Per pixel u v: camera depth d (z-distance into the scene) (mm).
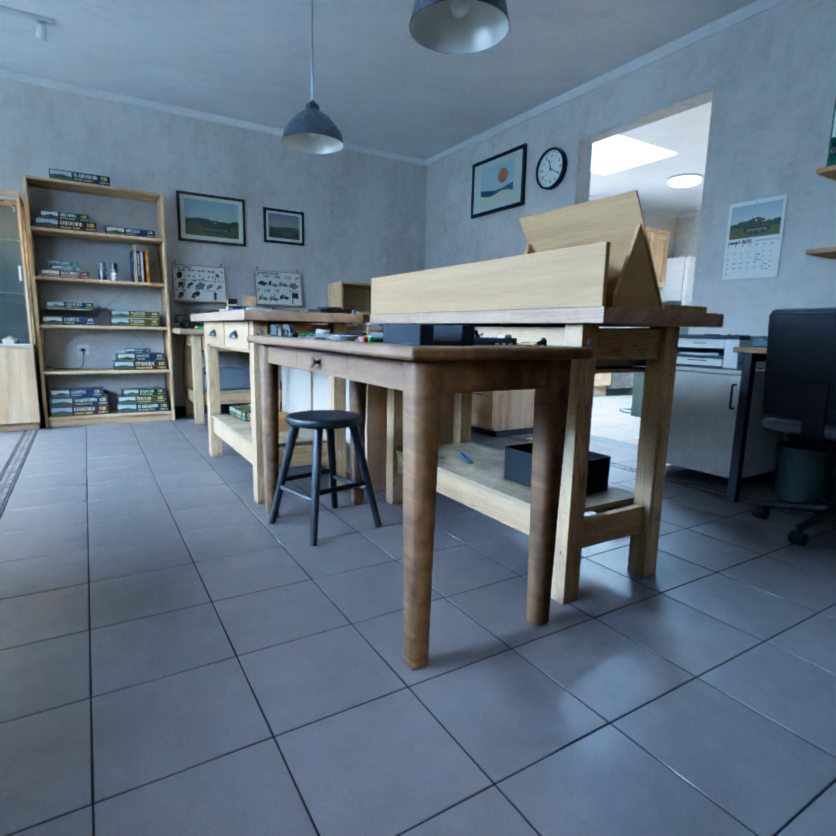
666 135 4823
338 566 1802
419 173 5692
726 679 1250
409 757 1002
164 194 4507
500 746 1033
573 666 1287
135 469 2957
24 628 1397
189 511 2305
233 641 1359
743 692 1206
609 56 3478
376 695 1170
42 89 3997
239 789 924
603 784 951
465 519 2281
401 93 4086
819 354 1963
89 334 4383
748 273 3035
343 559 1858
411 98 4170
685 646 1380
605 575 1778
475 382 1233
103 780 937
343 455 2596
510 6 2968
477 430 4278
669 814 894
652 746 1041
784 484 2618
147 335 4601
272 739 1038
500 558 1894
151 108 4361
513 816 884
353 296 5157
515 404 4131
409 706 1138
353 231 5412
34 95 3978
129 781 936
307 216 5151
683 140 4937
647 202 7257
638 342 1602
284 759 993
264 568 1775
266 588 1639
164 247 4288
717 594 1663
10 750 998
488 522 2250
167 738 1035
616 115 3705
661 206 7464
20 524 2115
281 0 2959
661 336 1649
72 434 3853
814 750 1040
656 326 1663
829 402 1956
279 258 5075
